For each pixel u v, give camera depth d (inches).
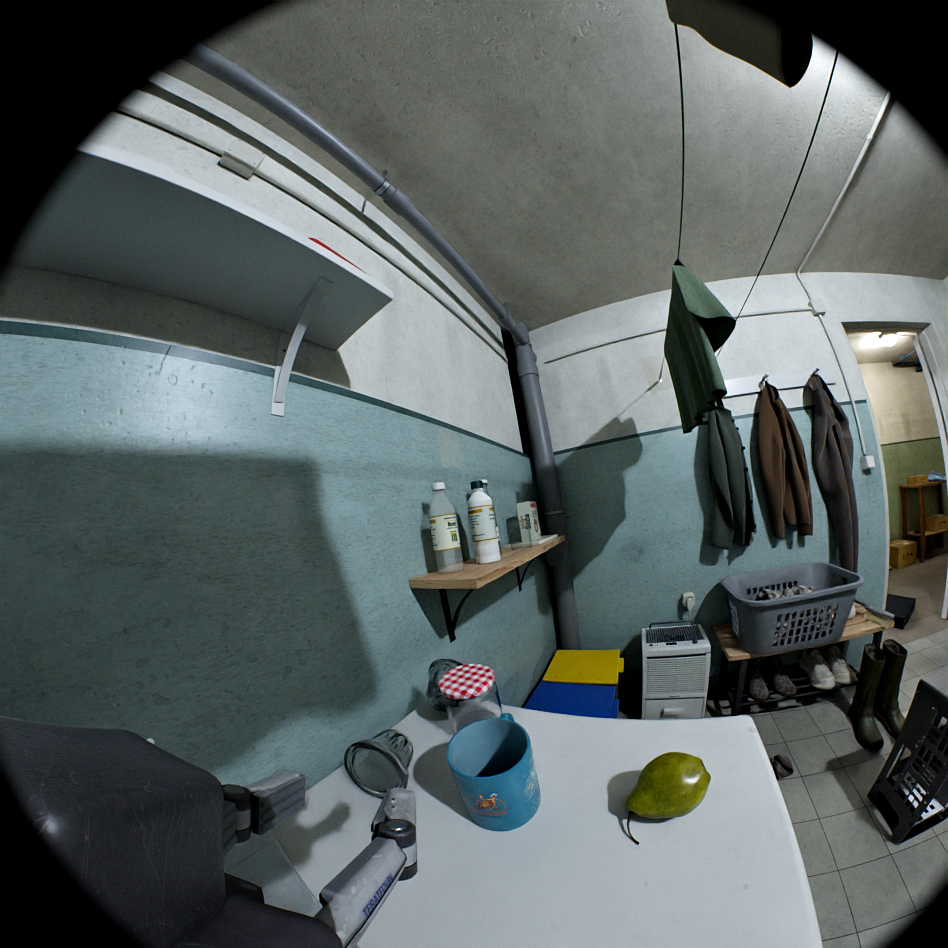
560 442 56.58
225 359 10.00
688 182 16.90
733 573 42.18
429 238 24.08
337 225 15.92
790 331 31.02
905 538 45.55
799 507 32.28
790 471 33.33
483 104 9.18
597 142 13.79
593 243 31.58
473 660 29.73
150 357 5.76
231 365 10.43
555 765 10.12
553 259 35.41
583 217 26.32
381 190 15.53
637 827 5.82
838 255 16.89
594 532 54.73
